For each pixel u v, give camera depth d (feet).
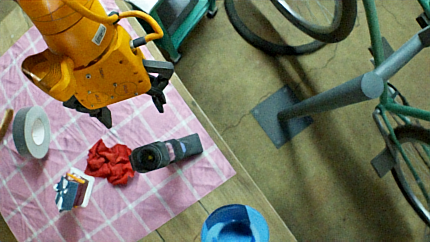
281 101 5.356
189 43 5.428
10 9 5.481
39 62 1.004
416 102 5.379
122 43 1.126
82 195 2.535
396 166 4.212
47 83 0.944
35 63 1.002
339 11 3.159
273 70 5.405
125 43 1.145
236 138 5.357
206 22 5.444
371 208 5.296
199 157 2.659
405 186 4.290
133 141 2.665
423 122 5.362
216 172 2.653
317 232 5.282
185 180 2.651
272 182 5.324
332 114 5.371
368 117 5.368
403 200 5.298
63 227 2.631
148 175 2.653
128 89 1.311
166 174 2.653
